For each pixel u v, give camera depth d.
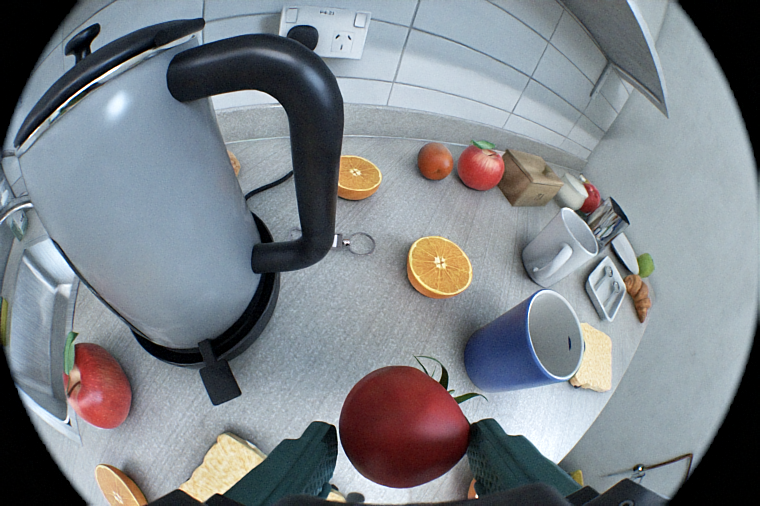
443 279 0.230
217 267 0.123
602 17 0.130
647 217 0.457
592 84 0.373
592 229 0.393
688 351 0.231
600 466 0.424
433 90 0.374
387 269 0.260
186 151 0.077
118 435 0.076
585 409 0.195
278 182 0.286
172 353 0.141
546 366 0.173
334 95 0.078
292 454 0.058
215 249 0.117
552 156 0.586
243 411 0.148
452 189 0.372
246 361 0.174
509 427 0.180
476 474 0.065
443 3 0.227
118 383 0.090
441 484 0.140
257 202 0.271
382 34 0.266
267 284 0.201
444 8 0.235
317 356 0.193
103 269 0.058
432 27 0.265
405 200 0.329
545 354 0.184
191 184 0.087
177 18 0.131
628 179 0.511
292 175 0.310
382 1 0.218
